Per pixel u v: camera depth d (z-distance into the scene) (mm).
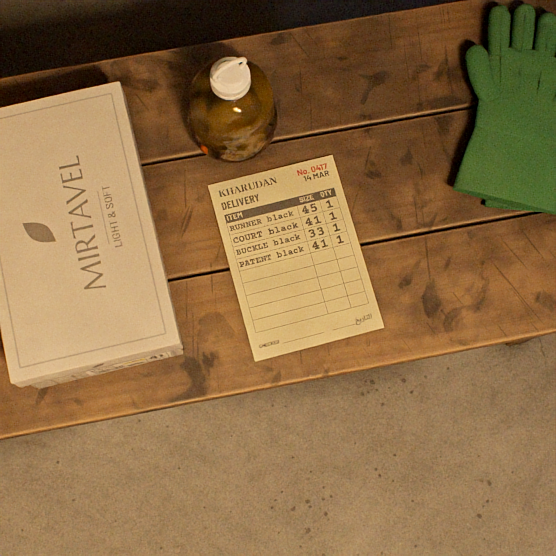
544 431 1352
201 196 989
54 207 879
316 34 1037
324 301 961
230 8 1507
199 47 1031
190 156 1007
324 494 1325
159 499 1319
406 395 1361
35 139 895
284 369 946
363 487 1328
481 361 1375
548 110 987
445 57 1033
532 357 1378
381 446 1343
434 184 997
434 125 1014
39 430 928
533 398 1363
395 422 1351
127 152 894
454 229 986
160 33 1494
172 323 855
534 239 984
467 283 971
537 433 1351
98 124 900
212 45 1032
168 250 974
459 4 1050
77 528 1307
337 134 1009
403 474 1334
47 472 1325
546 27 1009
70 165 890
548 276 975
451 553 1308
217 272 972
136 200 882
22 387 937
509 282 973
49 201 880
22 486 1320
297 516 1317
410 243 981
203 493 1322
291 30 1038
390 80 1025
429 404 1358
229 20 1501
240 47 1032
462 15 1046
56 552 1299
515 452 1344
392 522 1317
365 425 1349
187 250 975
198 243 977
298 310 958
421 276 972
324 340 951
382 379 1366
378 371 1369
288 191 989
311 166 996
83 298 859
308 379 947
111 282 863
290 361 948
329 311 958
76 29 1493
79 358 845
